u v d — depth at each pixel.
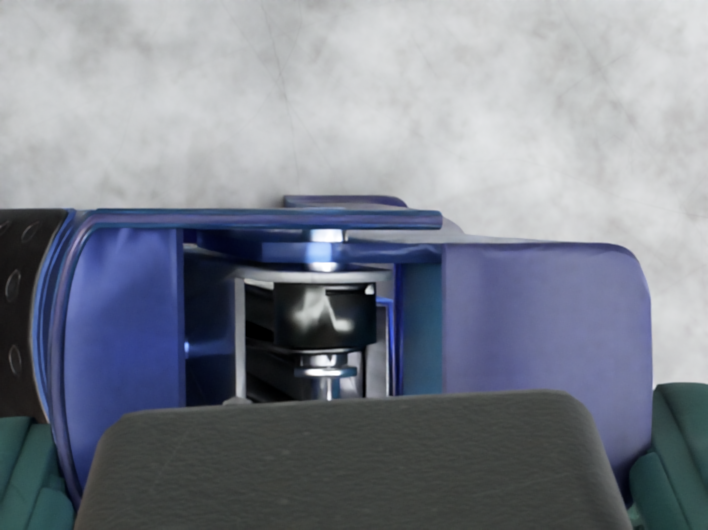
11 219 0.266
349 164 0.373
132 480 0.114
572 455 0.117
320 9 0.369
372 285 0.203
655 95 0.393
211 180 0.365
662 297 0.397
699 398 0.214
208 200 0.365
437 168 0.379
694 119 0.396
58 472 0.205
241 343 0.211
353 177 0.374
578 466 0.116
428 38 0.376
